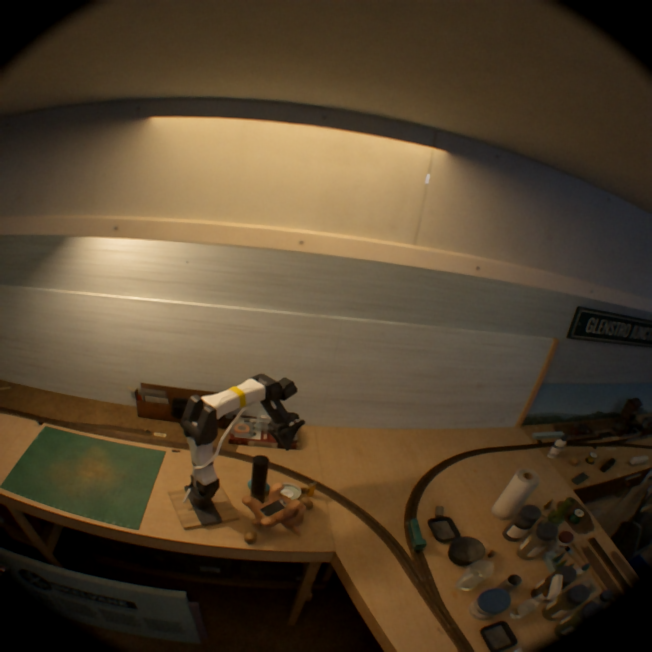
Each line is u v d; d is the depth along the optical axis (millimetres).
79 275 1355
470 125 485
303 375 1602
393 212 624
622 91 185
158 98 500
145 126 520
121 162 539
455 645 618
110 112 497
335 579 1755
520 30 160
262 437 1522
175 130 531
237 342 1516
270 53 301
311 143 566
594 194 635
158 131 527
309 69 350
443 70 287
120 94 449
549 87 247
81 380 1515
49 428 1270
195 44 269
